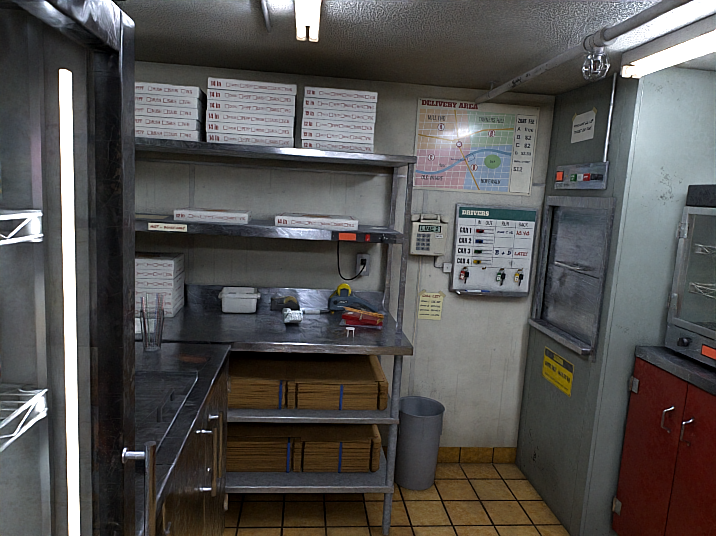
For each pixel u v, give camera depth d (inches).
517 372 117.21
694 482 73.23
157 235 105.02
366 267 108.35
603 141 90.32
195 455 56.88
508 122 108.46
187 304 105.89
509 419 118.74
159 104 84.78
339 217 97.22
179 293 100.62
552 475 102.81
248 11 67.60
